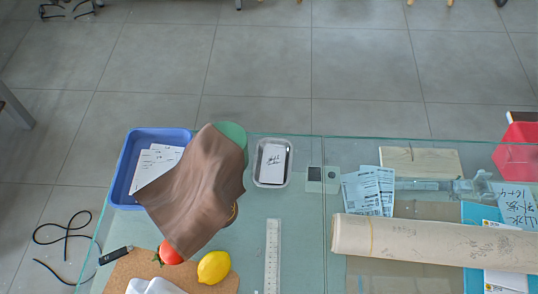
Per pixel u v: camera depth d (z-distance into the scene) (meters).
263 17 2.464
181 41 2.346
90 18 2.491
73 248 1.613
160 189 0.825
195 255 0.811
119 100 2.081
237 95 2.086
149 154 0.880
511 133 1.242
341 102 2.043
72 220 1.685
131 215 0.866
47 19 2.493
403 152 1.495
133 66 2.230
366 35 2.346
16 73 2.215
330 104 2.037
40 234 1.651
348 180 0.837
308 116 1.993
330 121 1.972
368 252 0.699
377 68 2.183
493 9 2.466
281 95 2.080
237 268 0.793
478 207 0.850
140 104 2.062
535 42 2.281
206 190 0.726
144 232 0.842
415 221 0.710
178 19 2.468
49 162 1.861
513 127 1.242
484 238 0.679
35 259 1.584
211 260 0.686
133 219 0.860
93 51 2.310
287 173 0.835
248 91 2.101
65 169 1.837
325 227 0.786
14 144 1.927
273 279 0.719
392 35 2.341
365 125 1.953
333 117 1.986
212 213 0.717
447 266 0.784
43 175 1.820
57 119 2.014
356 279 0.770
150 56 2.275
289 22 2.430
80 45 2.343
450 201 0.870
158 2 2.575
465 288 0.752
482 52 2.241
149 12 2.515
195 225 0.710
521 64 2.179
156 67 2.221
